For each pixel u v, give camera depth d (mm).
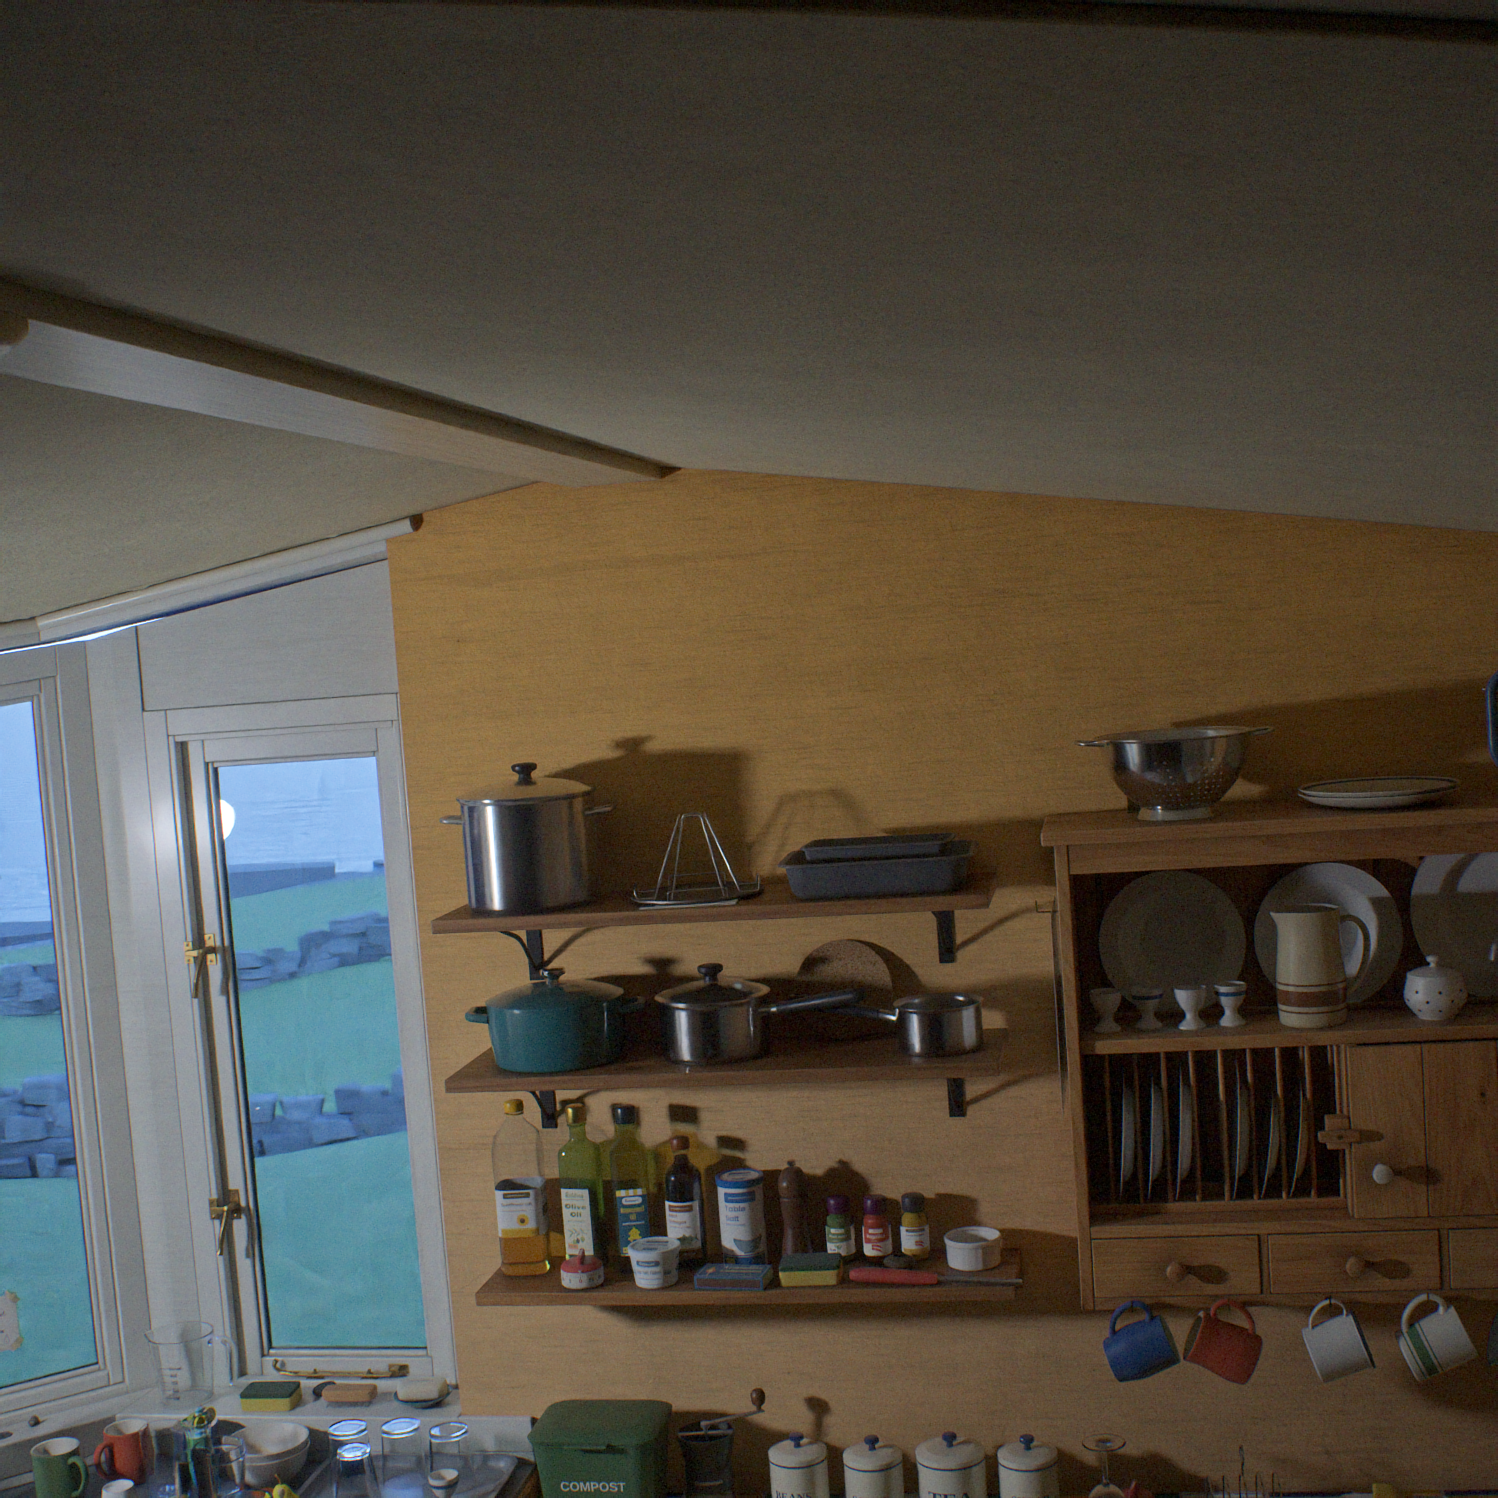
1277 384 1322
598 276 1088
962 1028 3033
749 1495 3320
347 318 1398
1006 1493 3109
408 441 2345
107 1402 3584
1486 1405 3113
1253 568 3092
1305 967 2926
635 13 531
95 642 3577
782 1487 3175
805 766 3240
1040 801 3176
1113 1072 3170
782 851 3256
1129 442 1928
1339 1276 2912
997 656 3173
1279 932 2963
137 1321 3636
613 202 854
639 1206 3240
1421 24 489
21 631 3431
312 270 1154
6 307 1309
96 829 3594
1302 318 1015
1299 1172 2980
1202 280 925
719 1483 3190
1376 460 1871
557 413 2202
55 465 2129
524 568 3301
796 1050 3156
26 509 2359
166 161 835
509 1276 3274
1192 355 1209
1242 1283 2938
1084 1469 3235
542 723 3313
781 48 555
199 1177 3612
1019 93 605
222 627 3538
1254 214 758
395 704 3483
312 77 659
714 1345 3333
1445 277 855
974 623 3176
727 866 3274
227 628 3536
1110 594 3134
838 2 515
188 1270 3629
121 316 1467
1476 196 687
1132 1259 2965
